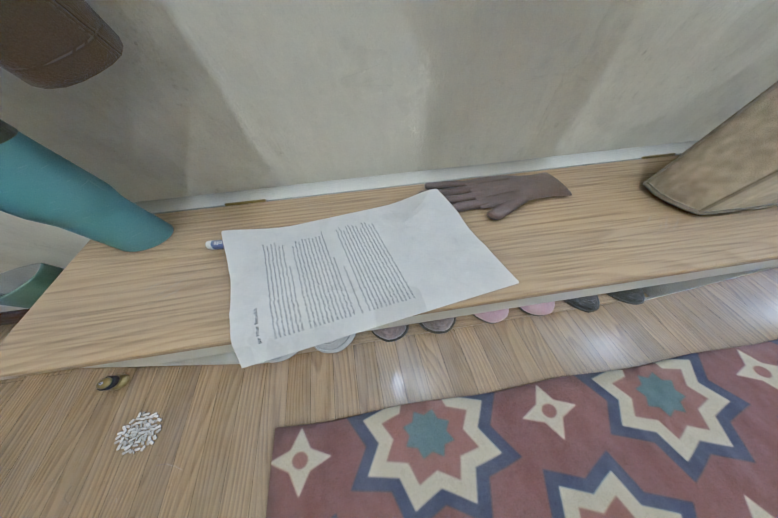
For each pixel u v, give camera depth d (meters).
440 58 0.249
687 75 0.311
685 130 0.404
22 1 0.139
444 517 0.417
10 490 0.462
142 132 0.271
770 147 0.226
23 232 0.383
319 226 0.311
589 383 0.543
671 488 0.432
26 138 0.193
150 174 0.322
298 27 0.210
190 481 0.463
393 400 0.540
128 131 0.268
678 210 0.311
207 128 0.278
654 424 0.491
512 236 0.290
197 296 0.248
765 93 0.223
